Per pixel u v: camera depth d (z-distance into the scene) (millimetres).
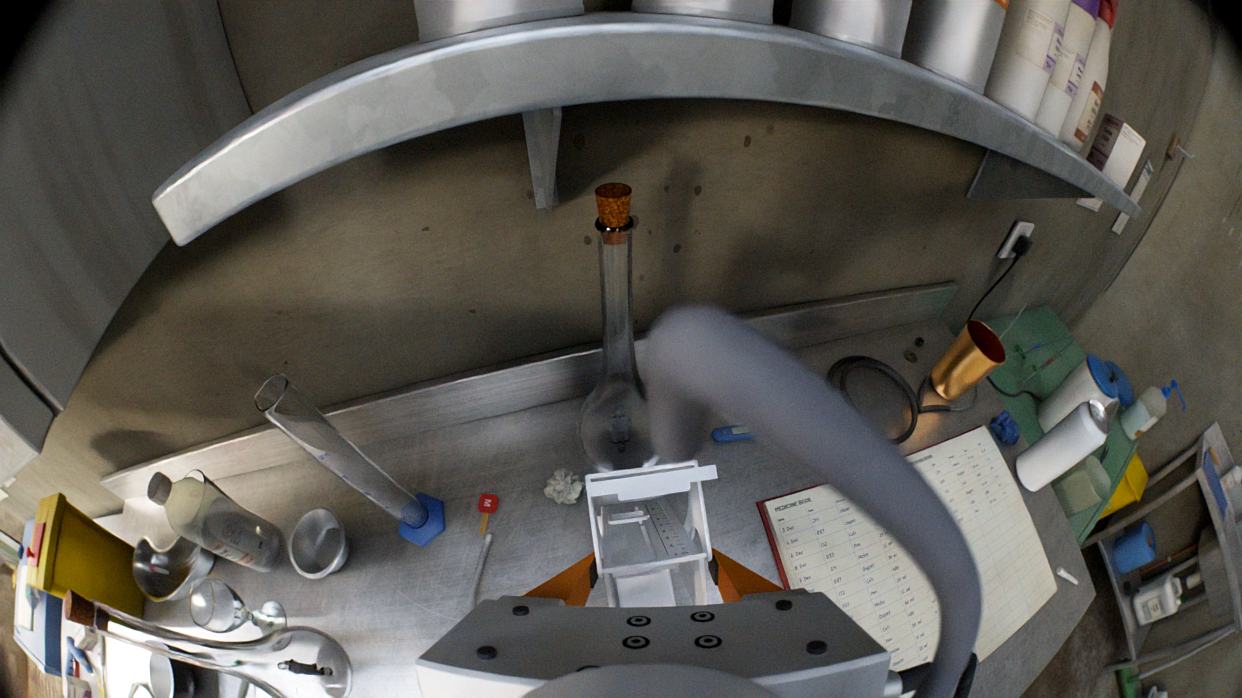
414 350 372
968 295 590
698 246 369
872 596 325
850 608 321
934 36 126
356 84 55
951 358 440
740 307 458
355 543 370
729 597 173
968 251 478
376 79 56
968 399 481
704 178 309
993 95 156
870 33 119
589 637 107
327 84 55
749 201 338
